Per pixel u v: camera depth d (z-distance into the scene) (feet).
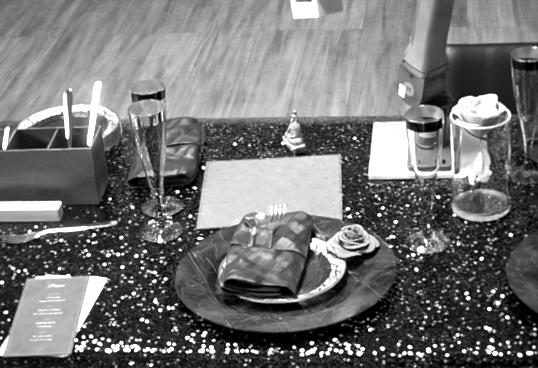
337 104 14.622
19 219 7.816
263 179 8.036
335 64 15.522
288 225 7.285
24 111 15.068
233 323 6.674
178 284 7.007
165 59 16.006
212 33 16.580
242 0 17.453
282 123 8.660
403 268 7.110
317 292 6.852
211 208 7.786
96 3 17.766
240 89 15.131
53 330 6.821
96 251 7.483
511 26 16.112
